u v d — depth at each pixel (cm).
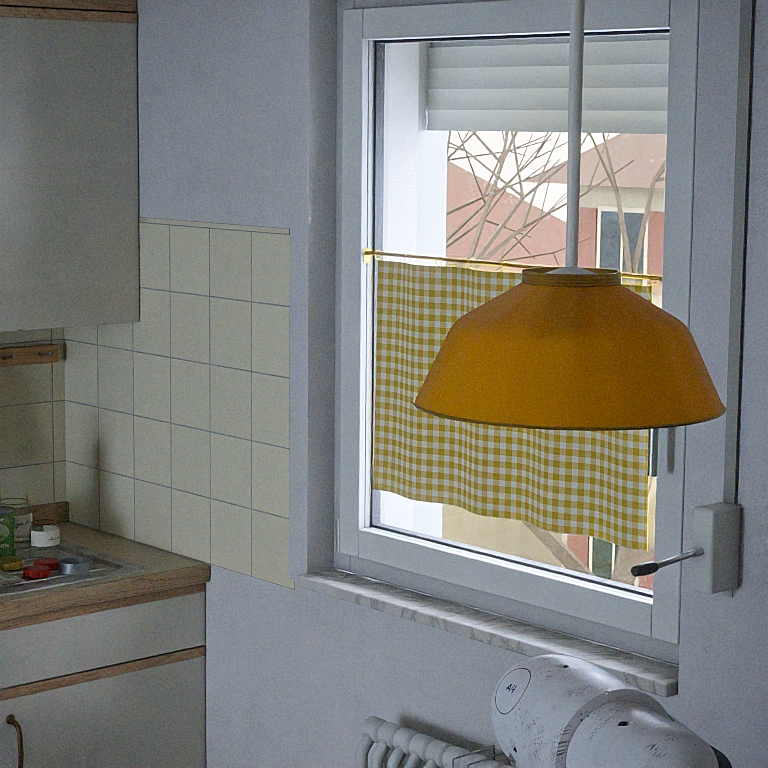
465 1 354.9
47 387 456.7
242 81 396.8
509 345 172.9
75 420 457.4
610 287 178.2
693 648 317.1
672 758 158.7
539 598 350.6
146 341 431.6
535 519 351.6
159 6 417.0
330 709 392.3
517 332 173.1
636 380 170.8
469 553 367.1
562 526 346.0
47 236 414.0
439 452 370.7
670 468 324.1
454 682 362.8
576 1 177.3
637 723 163.4
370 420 387.3
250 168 397.3
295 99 384.1
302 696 399.1
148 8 420.2
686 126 315.3
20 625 390.8
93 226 421.6
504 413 170.5
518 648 344.5
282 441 396.7
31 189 410.0
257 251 397.7
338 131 385.6
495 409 171.1
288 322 391.8
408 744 358.0
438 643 365.3
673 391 172.3
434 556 371.5
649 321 175.1
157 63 419.4
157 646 415.1
